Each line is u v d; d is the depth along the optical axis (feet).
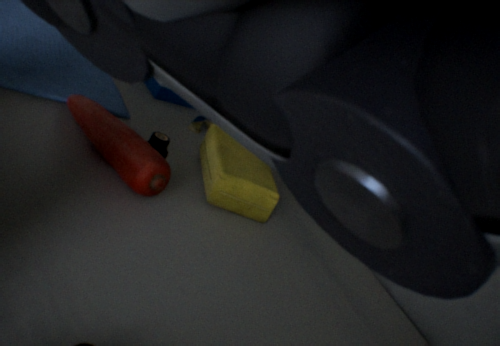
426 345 1.929
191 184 2.107
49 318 1.276
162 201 1.916
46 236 1.500
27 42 2.446
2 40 2.335
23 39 2.453
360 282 2.083
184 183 2.088
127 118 2.303
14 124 1.880
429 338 1.980
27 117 1.956
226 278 1.723
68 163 1.840
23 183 1.641
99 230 1.628
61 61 2.446
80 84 2.342
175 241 1.759
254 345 1.527
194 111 2.712
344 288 1.995
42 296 1.321
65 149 1.901
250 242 1.960
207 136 2.305
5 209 1.511
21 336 1.198
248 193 2.033
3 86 2.038
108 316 1.368
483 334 1.833
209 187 2.048
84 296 1.385
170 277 1.603
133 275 1.536
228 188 2.017
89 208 1.693
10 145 1.769
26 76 2.169
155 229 1.762
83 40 0.168
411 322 2.015
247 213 2.067
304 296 1.837
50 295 1.335
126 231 1.685
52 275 1.393
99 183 1.828
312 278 1.952
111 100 2.340
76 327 1.292
